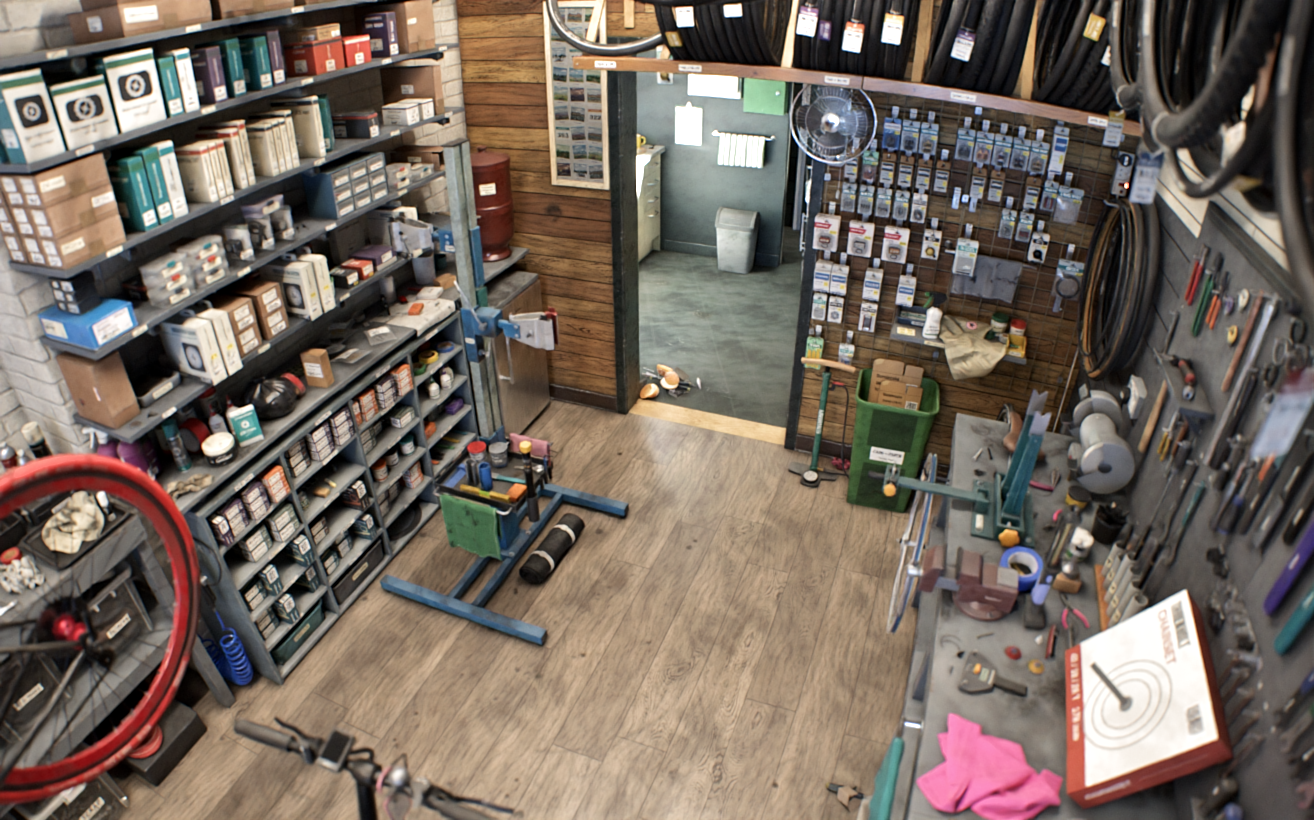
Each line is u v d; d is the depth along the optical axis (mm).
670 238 6294
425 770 2361
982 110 2736
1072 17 2369
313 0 2121
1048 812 1298
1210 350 1625
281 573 2622
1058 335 3100
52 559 1810
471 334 2628
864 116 2711
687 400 4346
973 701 1548
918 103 2820
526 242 3864
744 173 5758
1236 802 1044
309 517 2647
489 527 2628
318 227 2447
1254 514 1202
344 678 2671
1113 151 2607
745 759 2426
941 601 1809
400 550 3280
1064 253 2906
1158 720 1221
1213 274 1621
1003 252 3011
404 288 3406
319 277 2427
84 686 1959
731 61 2533
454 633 2887
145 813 2095
